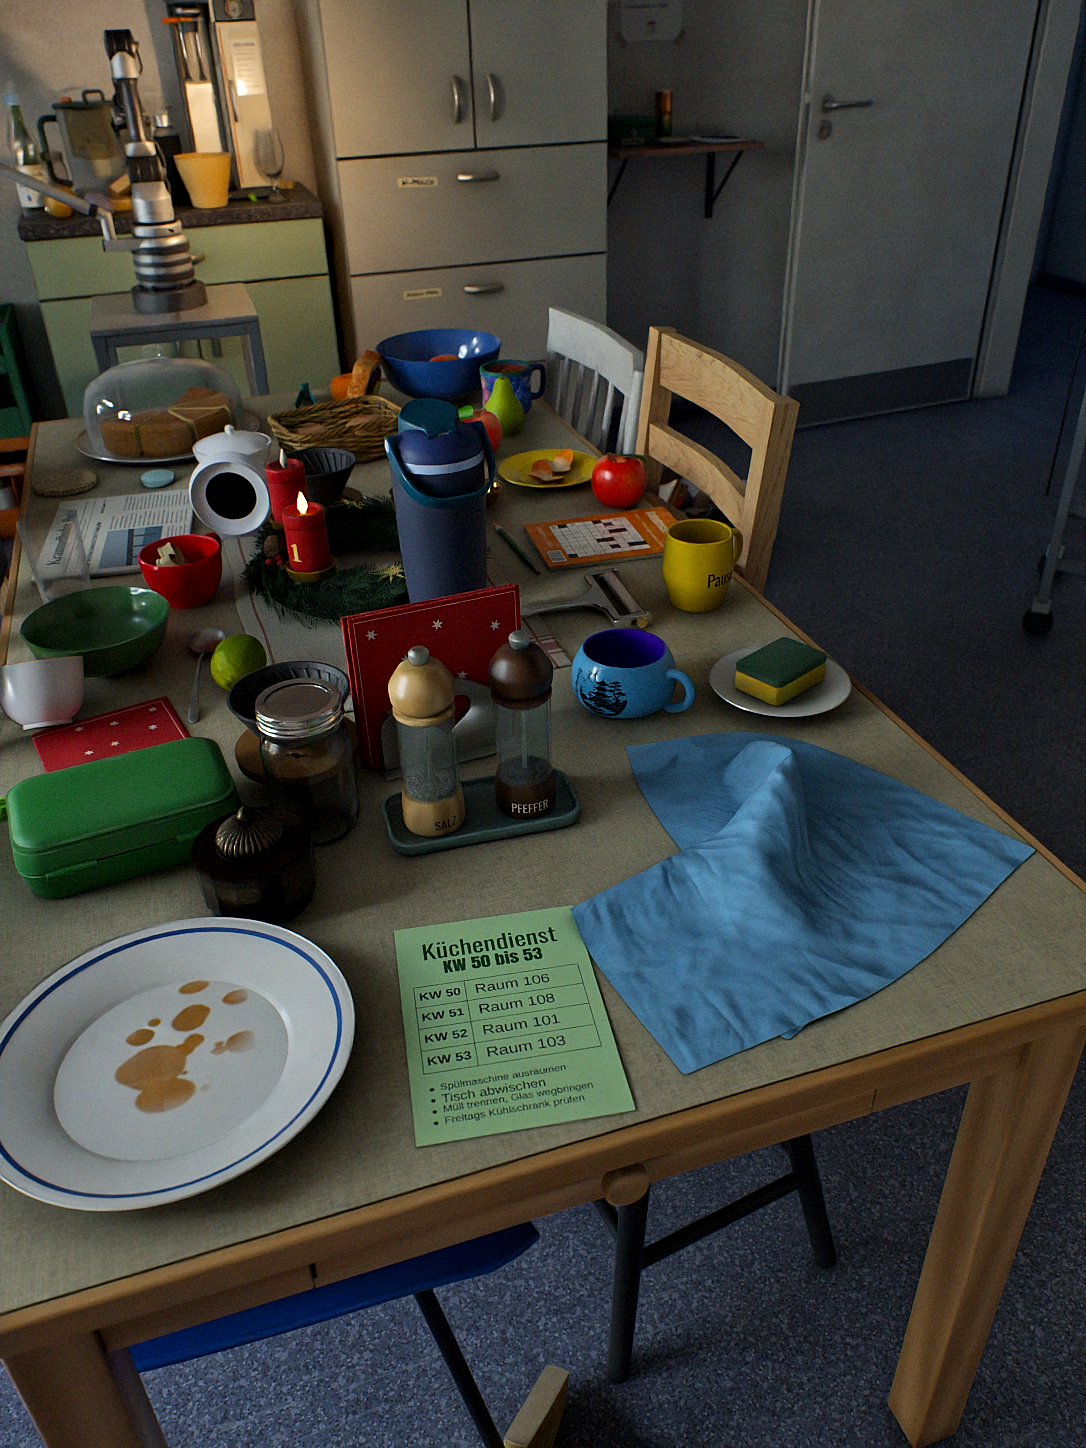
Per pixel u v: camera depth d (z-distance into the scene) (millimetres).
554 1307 1423
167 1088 791
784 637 1232
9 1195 730
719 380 1559
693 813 1045
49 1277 682
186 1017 846
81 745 1168
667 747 1137
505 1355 1375
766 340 4323
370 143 3149
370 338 3415
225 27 3024
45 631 1306
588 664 1161
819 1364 1356
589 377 3694
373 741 1096
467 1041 825
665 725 1173
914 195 3886
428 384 2021
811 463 3890
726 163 3938
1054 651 2766
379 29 3018
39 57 3189
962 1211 1070
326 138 3220
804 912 912
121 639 1341
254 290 3246
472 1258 968
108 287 3126
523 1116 768
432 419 1179
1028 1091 949
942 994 852
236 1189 729
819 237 3828
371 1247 786
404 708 948
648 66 3700
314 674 1123
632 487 1626
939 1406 1227
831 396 4160
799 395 4106
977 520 3444
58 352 3169
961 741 2452
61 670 1153
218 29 3021
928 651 2783
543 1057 810
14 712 1148
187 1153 746
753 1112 779
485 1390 1341
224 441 1745
